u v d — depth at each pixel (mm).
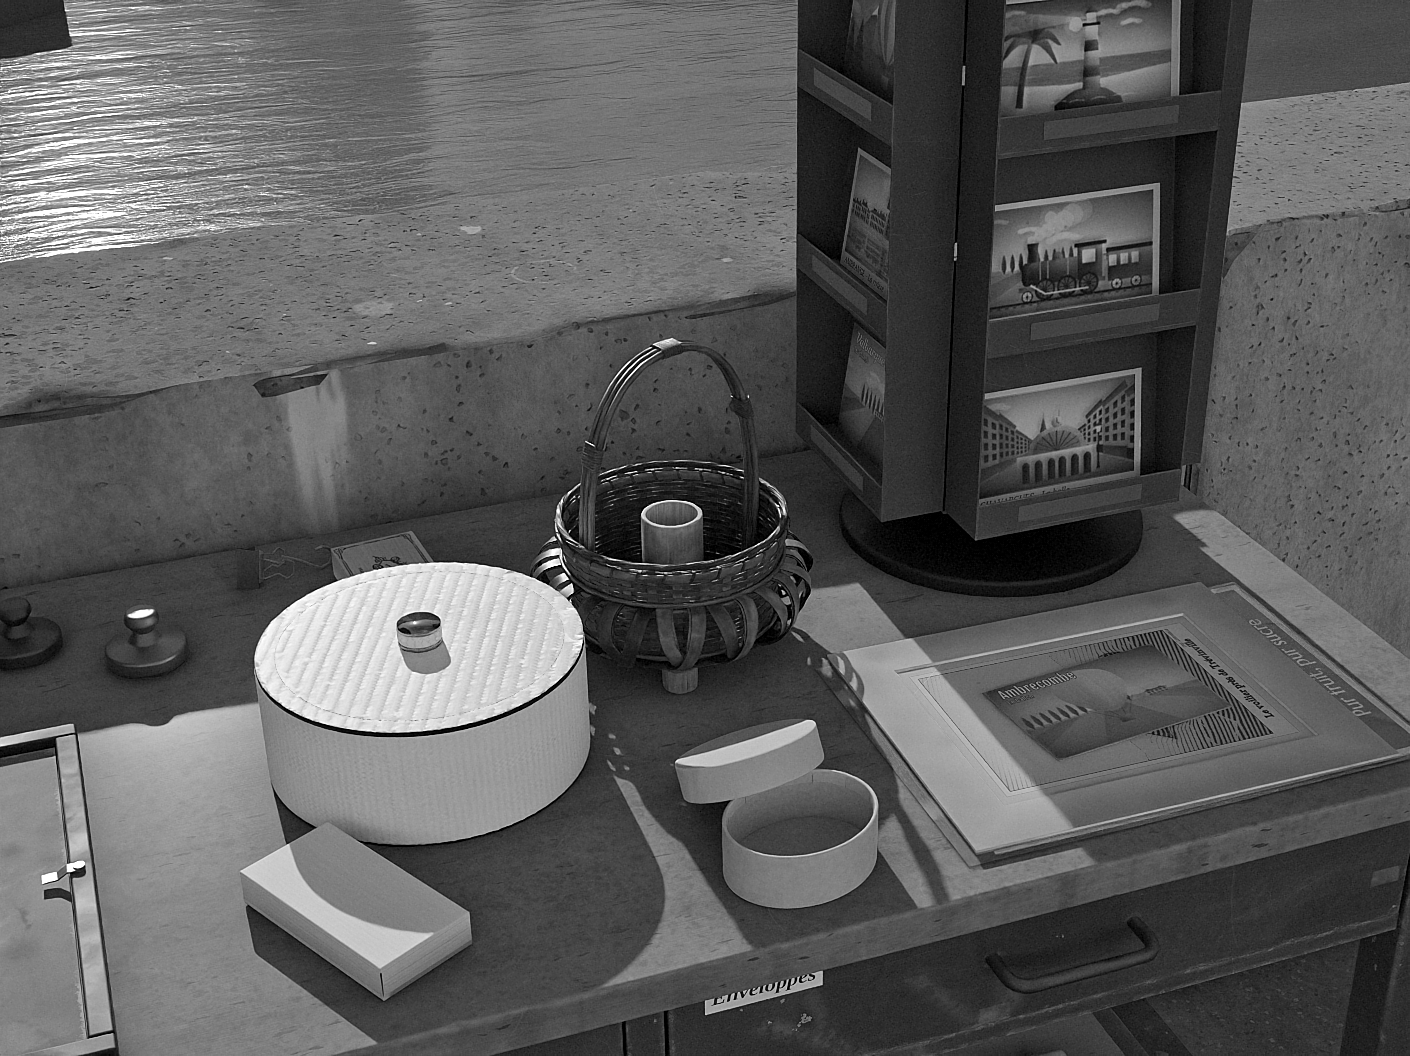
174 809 1237
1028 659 1367
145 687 1366
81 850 1174
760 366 1658
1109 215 1358
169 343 1570
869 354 1495
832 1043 1198
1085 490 1405
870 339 1492
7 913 1134
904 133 1287
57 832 1203
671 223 1805
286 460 1551
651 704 1334
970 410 1362
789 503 1596
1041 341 1335
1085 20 1283
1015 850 1182
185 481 1529
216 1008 1072
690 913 1136
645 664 1332
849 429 1534
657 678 1363
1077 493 1404
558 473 1638
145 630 1375
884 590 1466
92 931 1107
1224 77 1291
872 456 1497
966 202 1311
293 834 1211
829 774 1196
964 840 1192
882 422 1479
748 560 1314
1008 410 1403
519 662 1225
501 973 1093
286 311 1626
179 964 1105
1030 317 1323
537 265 1714
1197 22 1308
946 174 1311
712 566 1300
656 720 1316
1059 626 1403
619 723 1314
